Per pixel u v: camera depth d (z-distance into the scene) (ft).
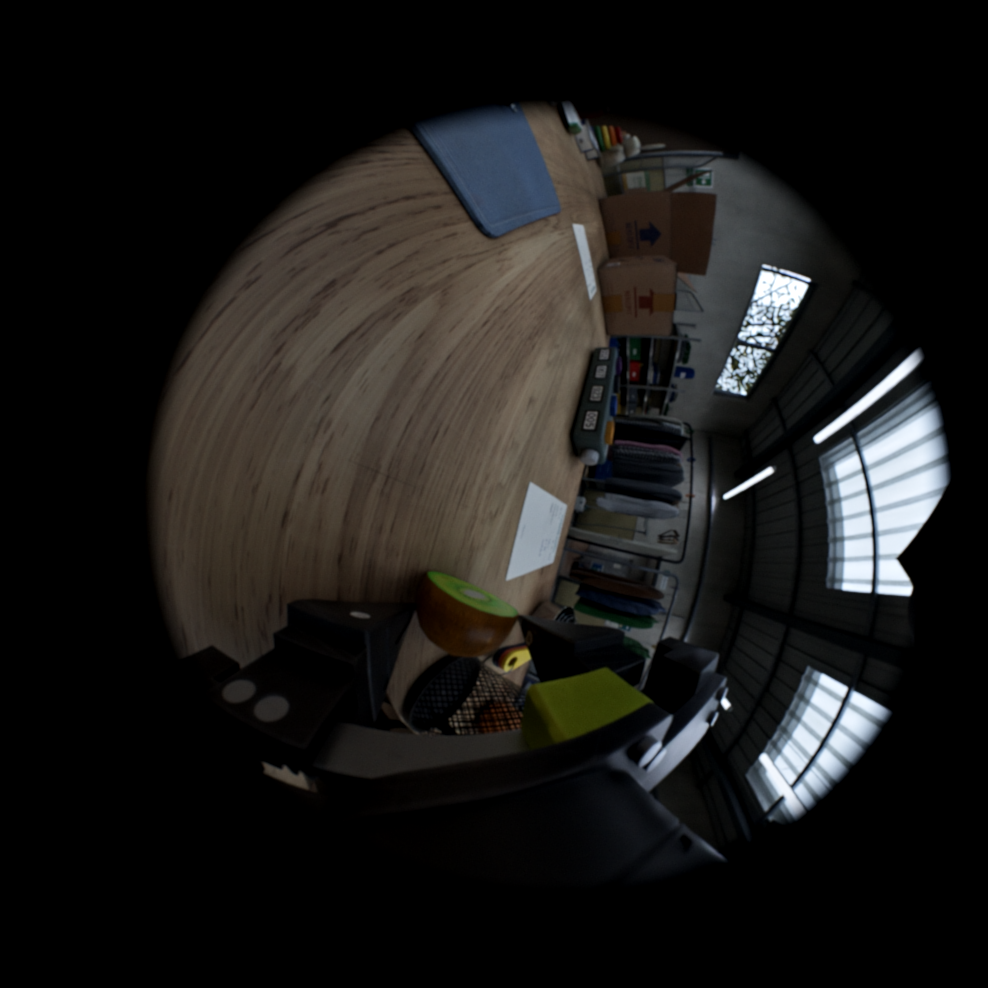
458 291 0.192
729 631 7.150
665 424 4.486
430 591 0.219
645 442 5.378
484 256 0.188
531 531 0.670
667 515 4.571
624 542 9.108
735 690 4.363
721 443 10.736
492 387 0.351
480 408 0.338
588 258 0.623
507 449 0.454
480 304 0.242
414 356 0.187
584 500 11.777
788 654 2.759
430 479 0.274
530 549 0.691
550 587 1.080
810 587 3.001
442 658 0.323
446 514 0.318
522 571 0.661
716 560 9.172
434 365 0.221
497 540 0.488
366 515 0.184
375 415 0.169
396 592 0.232
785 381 4.457
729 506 9.616
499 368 0.352
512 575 0.594
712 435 11.150
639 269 0.706
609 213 0.611
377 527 0.200
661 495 4.307
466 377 0.284
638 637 9.670
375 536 0.198
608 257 1.116
